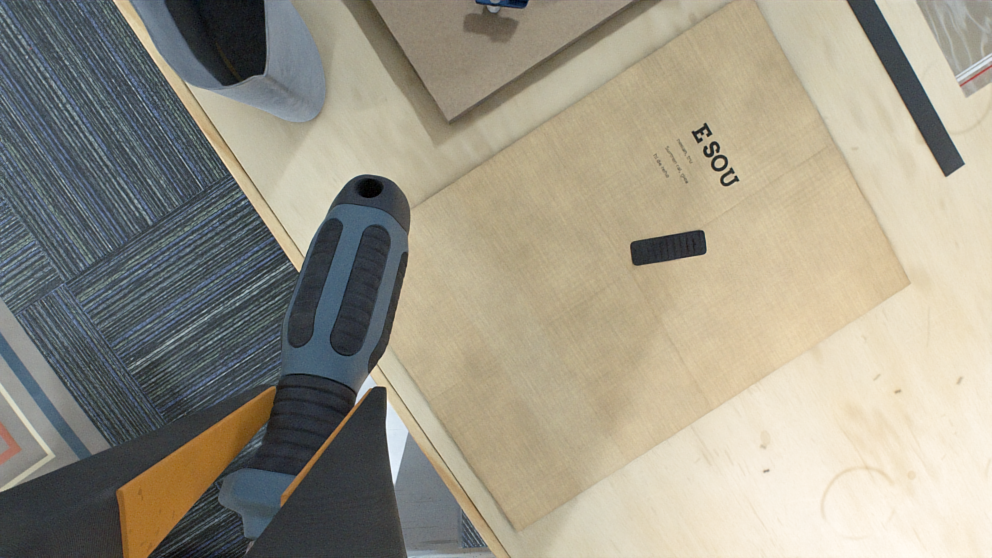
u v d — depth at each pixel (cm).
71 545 8.2
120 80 127.7
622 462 49.9
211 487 138.1
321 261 16.1
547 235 47.7
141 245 131.6
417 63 44.5
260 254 132.7
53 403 134.6
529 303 48.2
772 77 46.9
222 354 134.8
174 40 38.6
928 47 47.4
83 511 8.5
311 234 47.4
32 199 129.8
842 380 50.2
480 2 42.7
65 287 132.0
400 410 49.3
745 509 51.2
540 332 48.5
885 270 48.9
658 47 46.8
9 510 8.3
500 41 44.6
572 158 47.1
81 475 9.5
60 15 125.8
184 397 135.6
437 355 48.4
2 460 135.6
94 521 8.7
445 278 47.8
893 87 47.7
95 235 131.0
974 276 49.6
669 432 49.8
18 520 8.0
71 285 132.0
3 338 132.6
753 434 50.5
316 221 47.3
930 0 47.0
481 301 48.1
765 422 50.4
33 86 127.2
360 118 46.6
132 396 135.2
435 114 46.8
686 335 48.9
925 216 48.9
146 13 35.6
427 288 47.8
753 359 49.3
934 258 49.3
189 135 129.4
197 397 135.7
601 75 46.8
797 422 50.5
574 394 49.1
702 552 51.5
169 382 135.1
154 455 10.5
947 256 49.4
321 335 15.0
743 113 47.1
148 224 131.2
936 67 47.6
